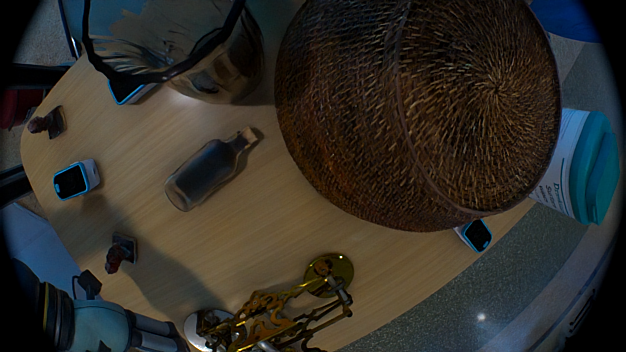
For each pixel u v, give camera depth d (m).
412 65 0.160
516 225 1.497
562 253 1.736
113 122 0.260
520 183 0.193
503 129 0.181
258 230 0.307
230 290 0.317
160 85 0.262
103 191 0.271
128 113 0.261
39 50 0.862
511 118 0.179
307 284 0.297
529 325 1.890
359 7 0.173
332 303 0.308
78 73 0.239
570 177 0.216
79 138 0.254
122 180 0.273
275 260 0.317
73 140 0.253
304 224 0.314
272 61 0.277
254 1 0.261
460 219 0.195
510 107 0.177
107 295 0.293
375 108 0.167
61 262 0.840
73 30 0.398
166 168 0.280
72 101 0.244
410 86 0.162
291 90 0.231
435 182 0.177
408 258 0.345
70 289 0.734
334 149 0.209
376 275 0.342
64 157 0.253
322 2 0.203
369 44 0.163
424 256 0.349
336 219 0.318
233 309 0.323
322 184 0.259
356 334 0.360
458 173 0.178
